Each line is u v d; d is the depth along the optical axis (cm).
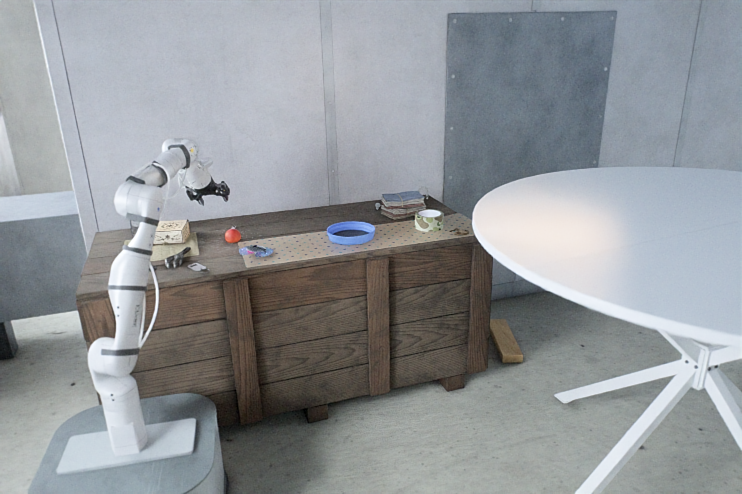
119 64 216.1
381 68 249.1
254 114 238.2
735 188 184.6
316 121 247.6
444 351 226.2
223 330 192.5
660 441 203.7
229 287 186.2
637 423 166.9
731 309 106.9
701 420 214.0
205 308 187.8
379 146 260.8
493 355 259.2
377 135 258.7
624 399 226.9
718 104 317.2
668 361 251.8
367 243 208.9
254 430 213.7
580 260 130.6
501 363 252.9
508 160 284.5
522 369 248.2
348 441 207.0
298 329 201.7
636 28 283.9
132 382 155.2
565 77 279.2
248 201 249.6
